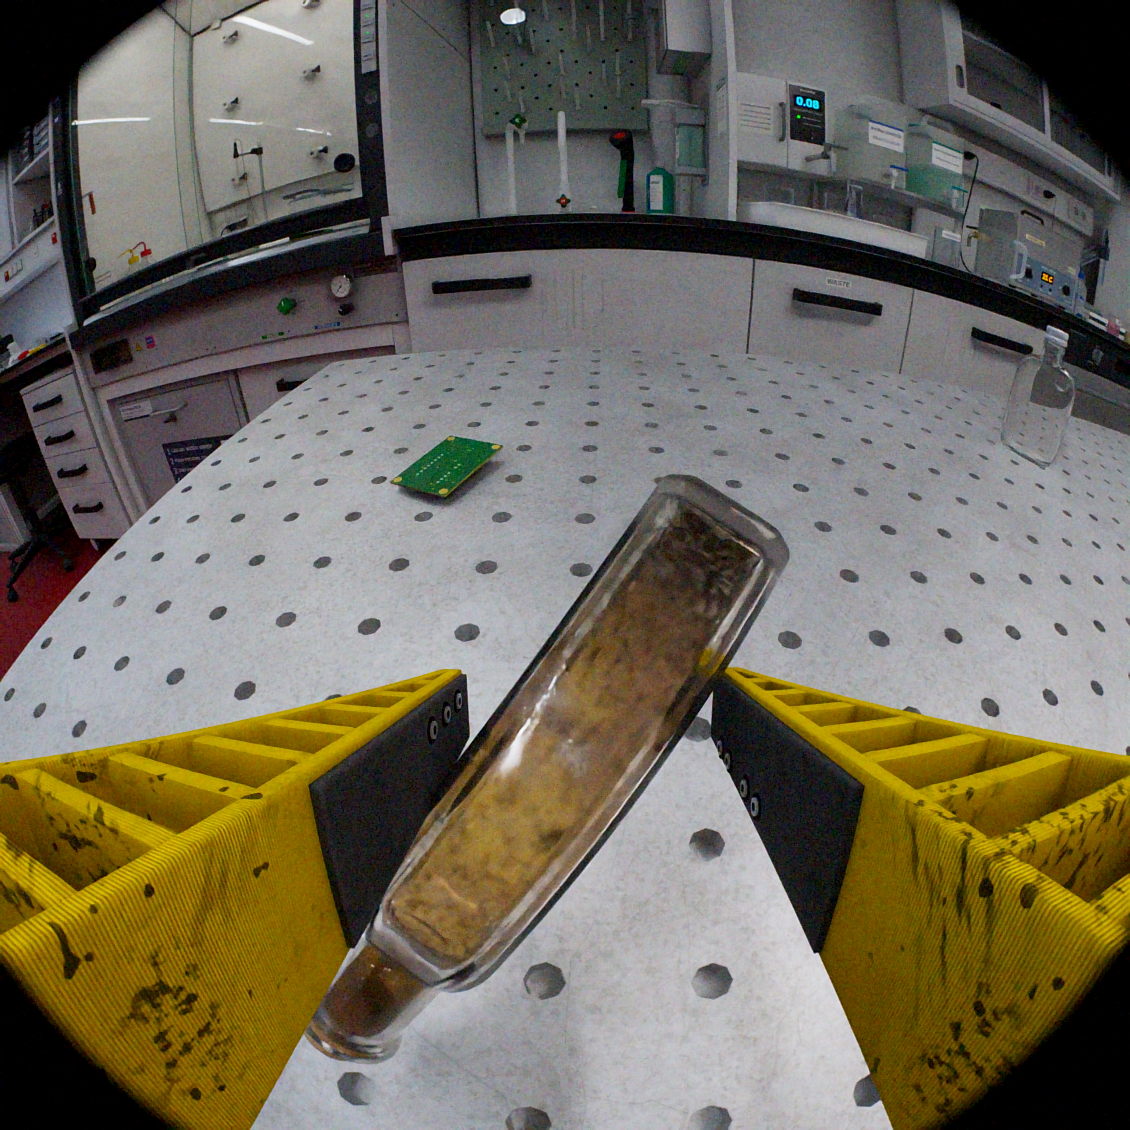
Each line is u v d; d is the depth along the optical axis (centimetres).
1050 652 20.1
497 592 26.7
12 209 101.9
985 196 109.9
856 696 20.1
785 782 5.3
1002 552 27.7
